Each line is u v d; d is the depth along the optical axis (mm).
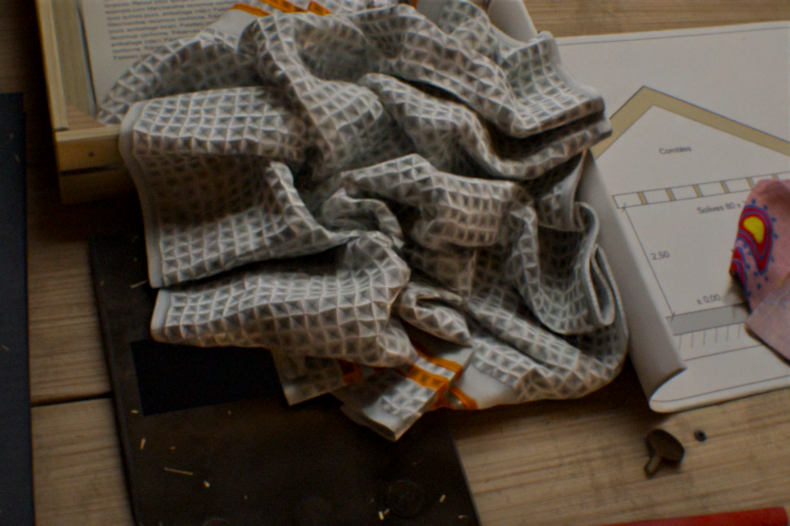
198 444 577
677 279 706
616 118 773
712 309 698
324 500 572
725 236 734
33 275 627
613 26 825
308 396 594
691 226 733
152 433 576
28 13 732
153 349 602
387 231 620
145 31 724
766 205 740
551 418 636
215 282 620
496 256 678
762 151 783
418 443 600
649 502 618
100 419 587
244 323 585
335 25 659
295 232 605
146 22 728
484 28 674
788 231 733
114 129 618
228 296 605
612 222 646
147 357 599
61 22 721
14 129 654
